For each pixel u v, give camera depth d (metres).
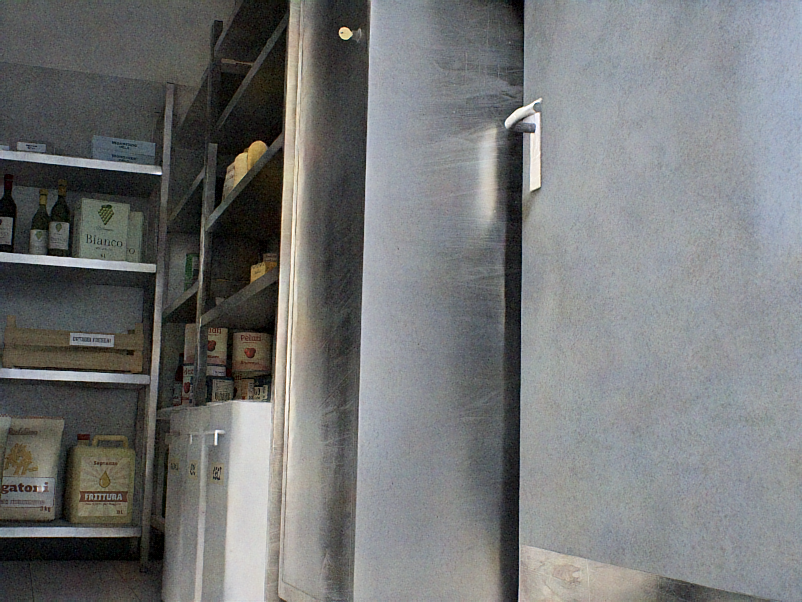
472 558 1.910
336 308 2.058
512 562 1.933
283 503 2.347
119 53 4.677
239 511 2.397
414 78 1.981
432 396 1.921
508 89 2.041
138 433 4.476
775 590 1.224
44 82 4.561
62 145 4.555
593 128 1.729
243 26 3.343
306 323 2.269
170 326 4.612
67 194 4.538
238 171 3.321
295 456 2.282
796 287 1.222
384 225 1.929
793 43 1.255
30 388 4.401
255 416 2.432
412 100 1.975
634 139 1.599
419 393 1.913
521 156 2.034
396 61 1.974
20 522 4.134
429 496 1.897
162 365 4.543
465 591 1.898
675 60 1.503
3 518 4.117
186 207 4.130
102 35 4.663
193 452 2.916
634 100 1.607
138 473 4.457
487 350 1.965
